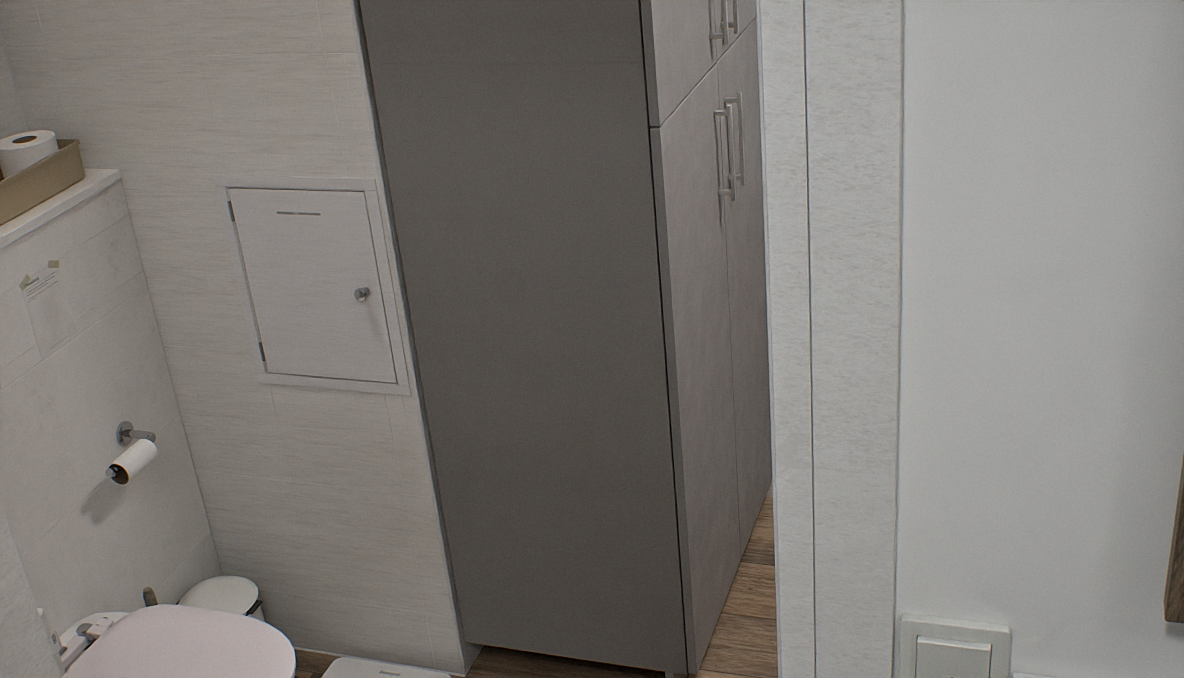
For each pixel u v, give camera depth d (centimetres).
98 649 239.1
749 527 312.0
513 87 225.4
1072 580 95.8
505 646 285.5
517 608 279.4
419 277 249.1
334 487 279.2
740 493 299.9
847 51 82.6
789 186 87.9
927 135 84.4
